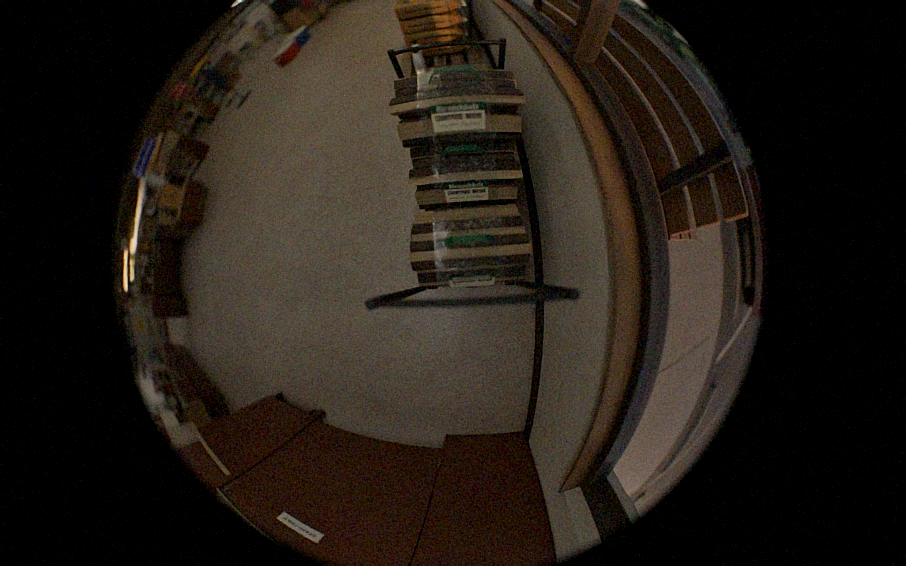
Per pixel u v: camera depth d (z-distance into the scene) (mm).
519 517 247
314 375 1039
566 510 158
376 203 1042
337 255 1056
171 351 1171
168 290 1313
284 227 1143
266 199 1207
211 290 1337
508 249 619
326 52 1362
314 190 1121
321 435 756
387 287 1000
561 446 402
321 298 1056
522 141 852
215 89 1320
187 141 1166
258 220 1207
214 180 1522
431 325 956
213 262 1347
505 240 628
